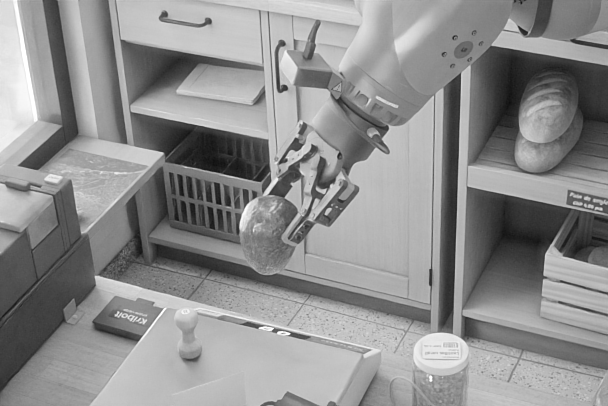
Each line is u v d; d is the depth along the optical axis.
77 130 3.281
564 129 2.872
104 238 3.406
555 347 3.149
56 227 1.850
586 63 3.047
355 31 2.851
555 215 3.326
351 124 1.346
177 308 1.934
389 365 1.809
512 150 3.014
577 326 3.089
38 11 3.037
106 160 3.175
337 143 1.374
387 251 3.175
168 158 3.424
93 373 1.817
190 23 2.988
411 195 3.038
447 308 3.284
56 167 3.157
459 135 3.042
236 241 3.449
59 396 1.779
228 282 3.477
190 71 3.402
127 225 3.509
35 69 3.146
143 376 1.662
